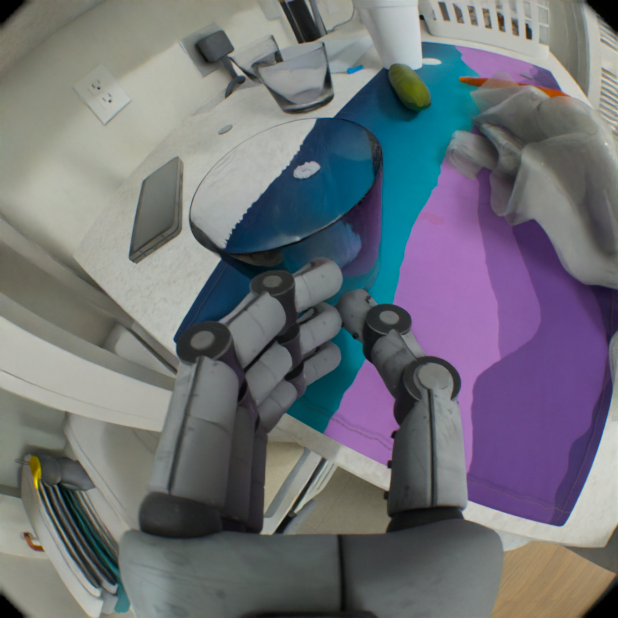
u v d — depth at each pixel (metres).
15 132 0.184
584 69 0.253
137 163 0.419
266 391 0.086
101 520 0.317
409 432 0.064
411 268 0.166
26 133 0.205
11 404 0.299
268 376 0.086
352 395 0.146
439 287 0.155
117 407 0.140
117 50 0.253
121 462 0.284
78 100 0.257
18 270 0.287
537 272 0.135
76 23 0.138
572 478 0.079
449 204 0.175
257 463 0.081
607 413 0.083
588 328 0.108
